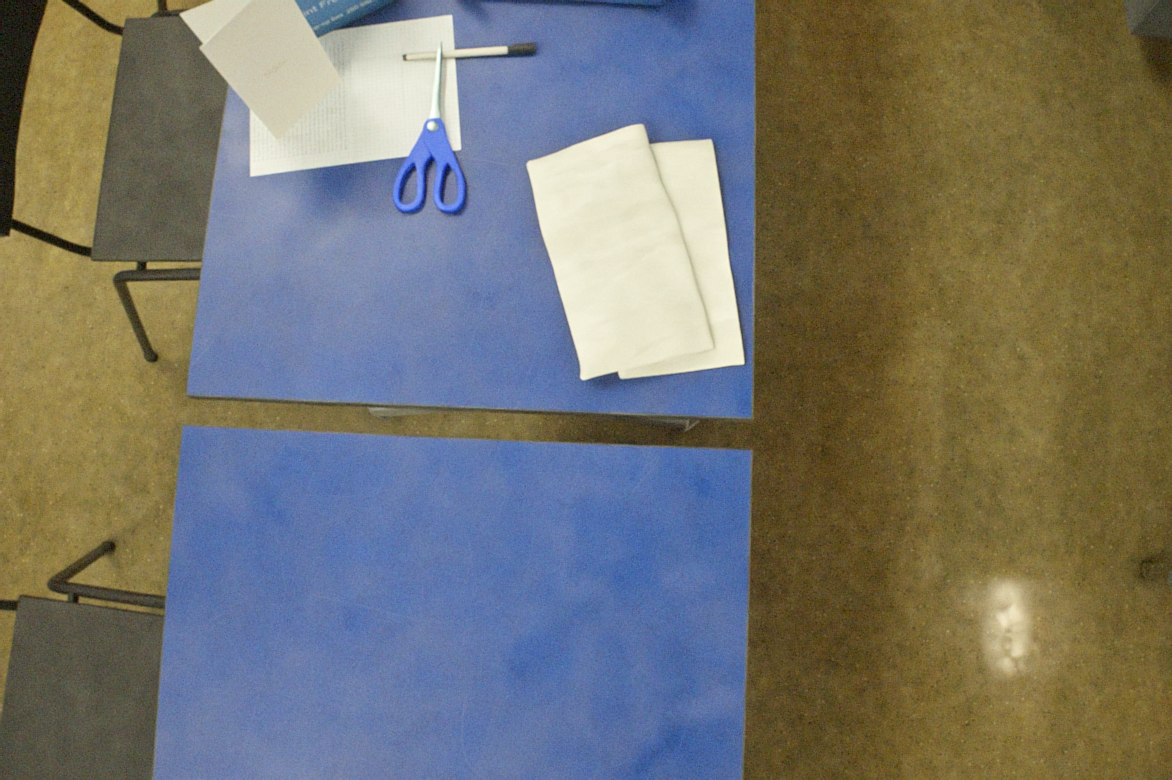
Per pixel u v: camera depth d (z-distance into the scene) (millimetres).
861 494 1703
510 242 1017
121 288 1390
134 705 1229
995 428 1720
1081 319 1754
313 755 923
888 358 1747
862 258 1783
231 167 1039
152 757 1214
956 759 1614
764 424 1729
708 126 1037
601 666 936
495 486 970
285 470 976
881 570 1677
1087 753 1609
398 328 1002
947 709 1630
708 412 980
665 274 982
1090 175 1806
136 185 1360
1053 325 1753
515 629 944
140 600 1263
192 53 1401
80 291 1800
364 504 969
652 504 964
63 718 1223
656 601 946
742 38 1056
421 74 1055
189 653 943
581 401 984
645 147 1004
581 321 985
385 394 989
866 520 1694
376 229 1022
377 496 970
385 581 954
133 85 1388
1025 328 1753
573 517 963
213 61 865
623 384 987
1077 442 1712
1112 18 1869
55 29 1909
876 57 1858
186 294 1794
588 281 990
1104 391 1728
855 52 1861
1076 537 1680
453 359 995
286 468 977
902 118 1833
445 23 1066
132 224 1349
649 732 923
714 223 1007
